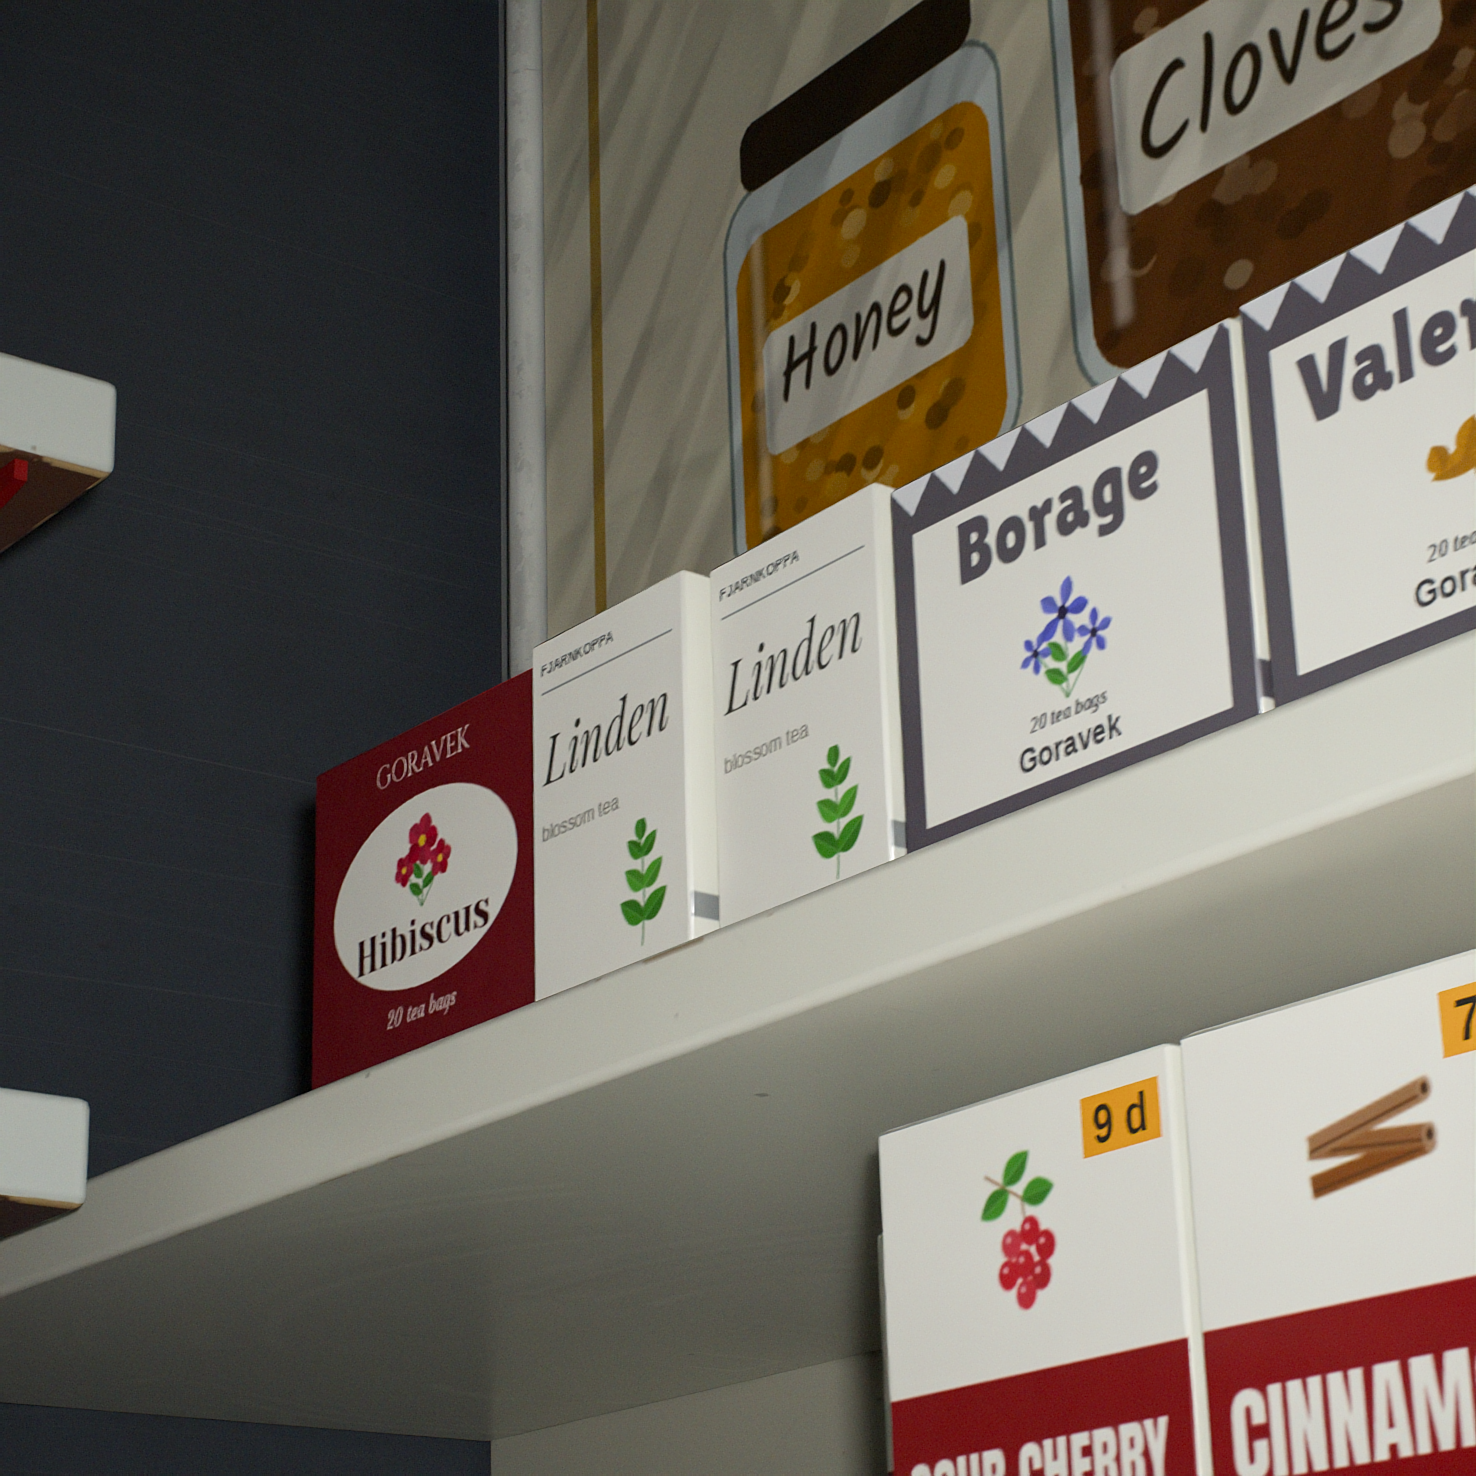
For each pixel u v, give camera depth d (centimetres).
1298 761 60.6
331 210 140.6
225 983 126.7
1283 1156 62.3
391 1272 96.0
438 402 141.2
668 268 132.4
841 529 76.7
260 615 132.5
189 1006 125.5
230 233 136.9
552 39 143.2
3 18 133.0
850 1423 111.3
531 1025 78.4
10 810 123.2
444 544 139.2
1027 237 114.4
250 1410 118.6
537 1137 80.9
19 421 94.8
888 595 75.3
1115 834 64.0
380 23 145.2
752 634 78.7
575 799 82.1
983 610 71.8
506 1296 99.9
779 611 78.0
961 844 67.5
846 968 69.6
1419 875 63.1
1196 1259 64.1
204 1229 89.8
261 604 132.7
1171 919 65.3
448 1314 102.4
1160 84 110.3
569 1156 82.9
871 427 119.9
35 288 130.3
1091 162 112.3
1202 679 66.1
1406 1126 60.2
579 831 81.7
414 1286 98.0
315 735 132.5
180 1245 91.6
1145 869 63.2
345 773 92.4
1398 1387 59.2
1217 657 65.9
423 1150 81.9
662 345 131.8
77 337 130.9
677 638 80.1
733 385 127.4
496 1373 112.7
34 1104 89.1
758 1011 71.7
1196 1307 63.8
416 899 88.4
